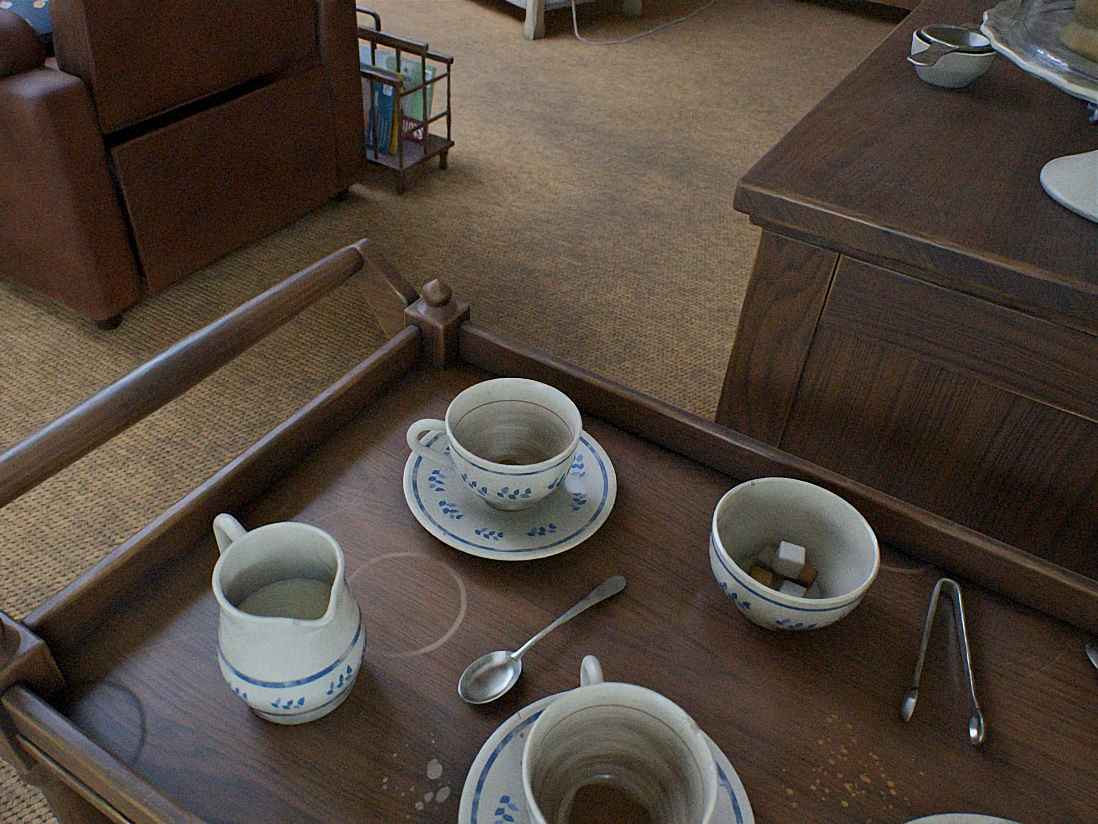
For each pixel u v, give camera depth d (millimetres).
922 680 534
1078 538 663
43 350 1821
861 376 685
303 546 479
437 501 603
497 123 2828
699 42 3555
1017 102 780
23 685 458
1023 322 594
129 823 442
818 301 664
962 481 688
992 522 694
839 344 680
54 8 1555
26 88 1524
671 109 3008
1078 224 609
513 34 3485
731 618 560
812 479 617
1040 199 635
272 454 607
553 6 3433
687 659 535
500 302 2060
